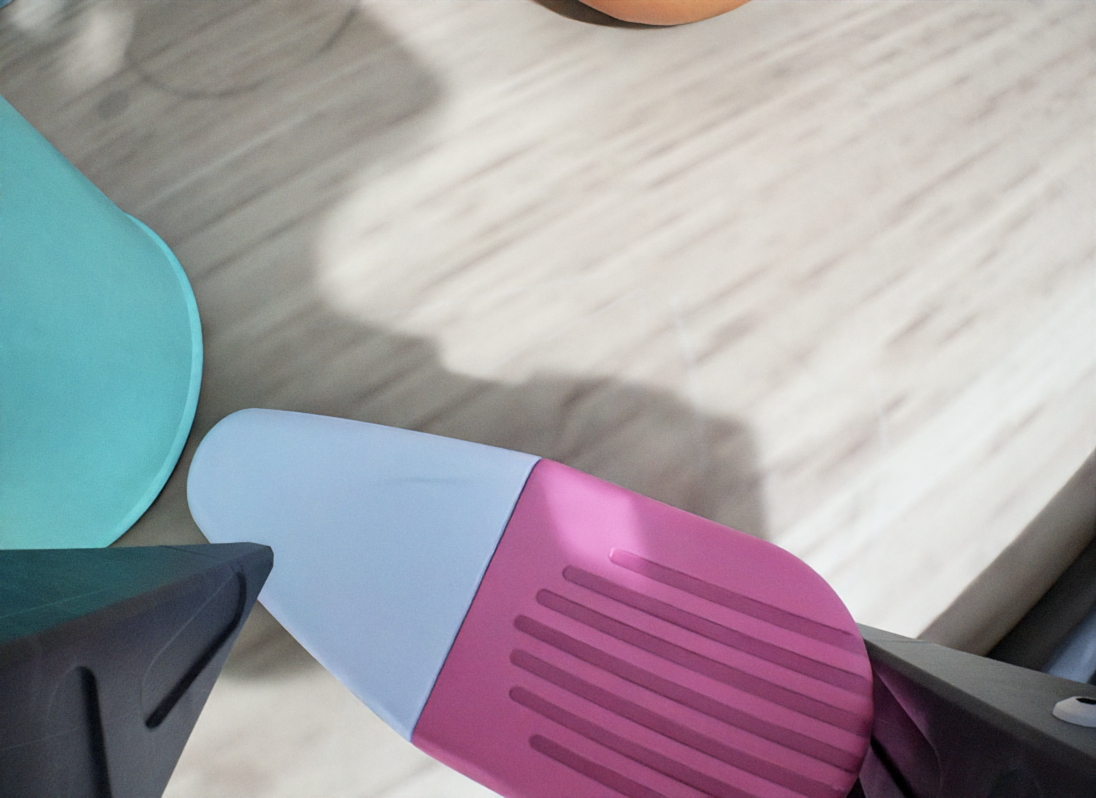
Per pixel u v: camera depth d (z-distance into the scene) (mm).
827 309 140
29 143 83
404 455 99
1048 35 168
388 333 133
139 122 143
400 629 88
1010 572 127
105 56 148
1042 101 161
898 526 129
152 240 128
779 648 73
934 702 62
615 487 88
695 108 151
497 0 156
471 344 134
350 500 99
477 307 136
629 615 80
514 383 132
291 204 139
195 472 113
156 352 112
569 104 149
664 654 77
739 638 75
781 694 71
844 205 147
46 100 144
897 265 144
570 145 146
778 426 133
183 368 122
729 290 140
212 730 112
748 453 131
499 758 77
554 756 76
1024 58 164
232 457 111
